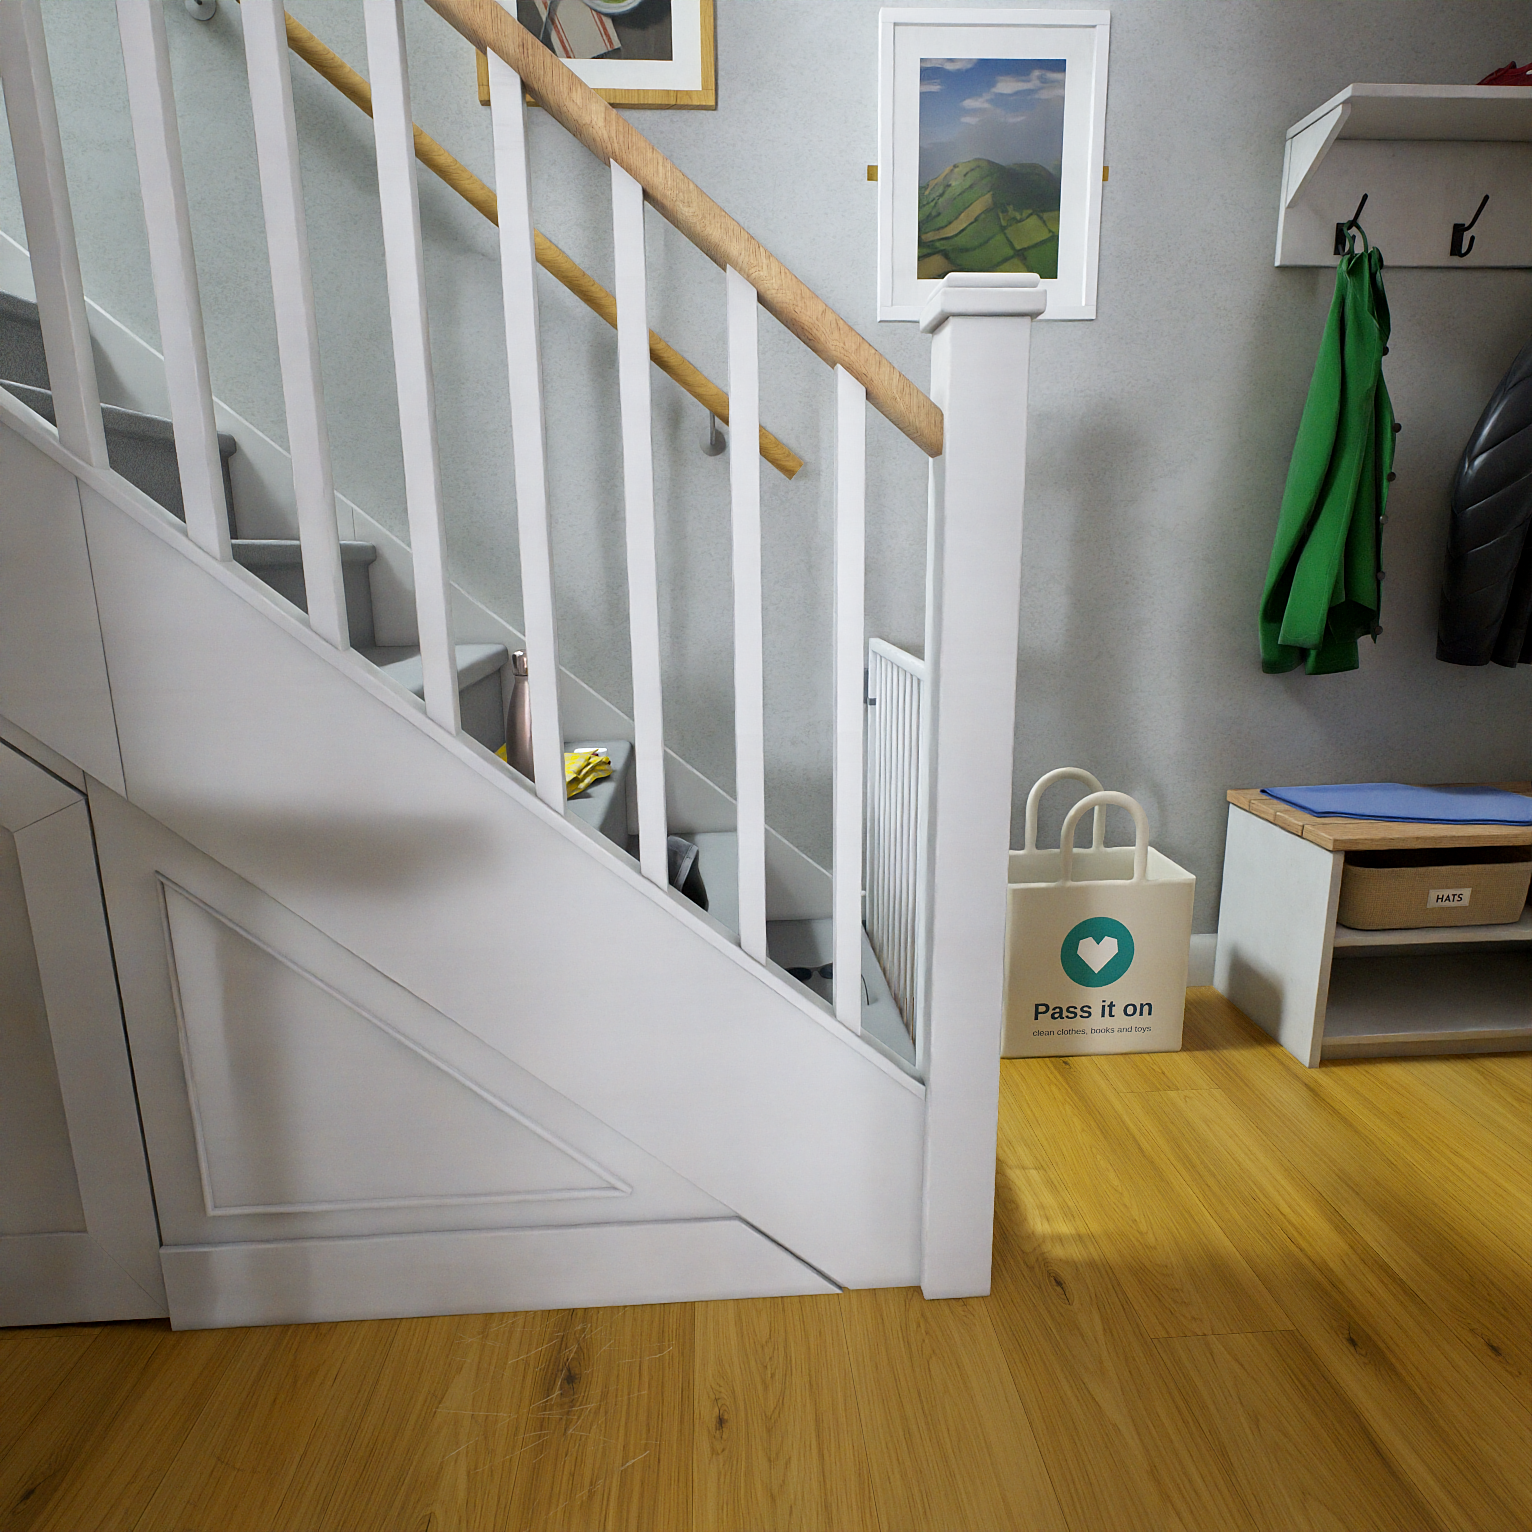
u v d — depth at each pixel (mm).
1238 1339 1271
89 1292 1297
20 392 1290
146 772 1150
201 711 1139
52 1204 1273
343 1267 1299
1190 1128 1729
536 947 1227
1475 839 1827
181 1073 1240
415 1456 1121
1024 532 2045
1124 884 1902
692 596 2031
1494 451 1886
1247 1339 1271
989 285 1064
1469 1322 1294
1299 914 1933
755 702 1179
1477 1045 1966
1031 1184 1583
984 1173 1304
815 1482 1084
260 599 1109
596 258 1883
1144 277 1952
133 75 1000
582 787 1626
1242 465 2044
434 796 1178
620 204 1054
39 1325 1318
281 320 1057
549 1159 1298
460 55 1796
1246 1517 1039
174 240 1034
